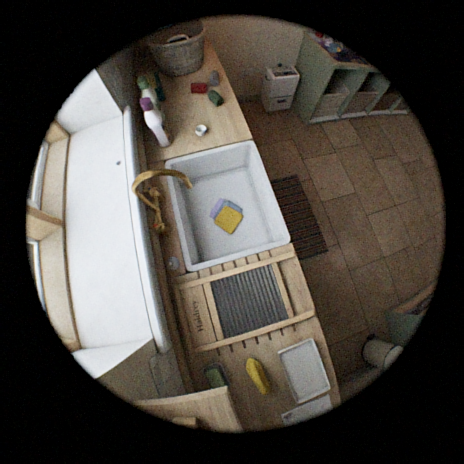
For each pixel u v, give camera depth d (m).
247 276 0.813
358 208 1.902
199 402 0.329
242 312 0.778
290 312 0.771
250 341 0.760
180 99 1.110
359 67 1.413
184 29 1.184
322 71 1.545
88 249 0.646
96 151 0.761
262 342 0.759
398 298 1.654
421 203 1.938
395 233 1.834
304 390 0.699
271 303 0.791
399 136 2.201
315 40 1.407
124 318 0.586
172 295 0.806
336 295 1.667
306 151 2.078
